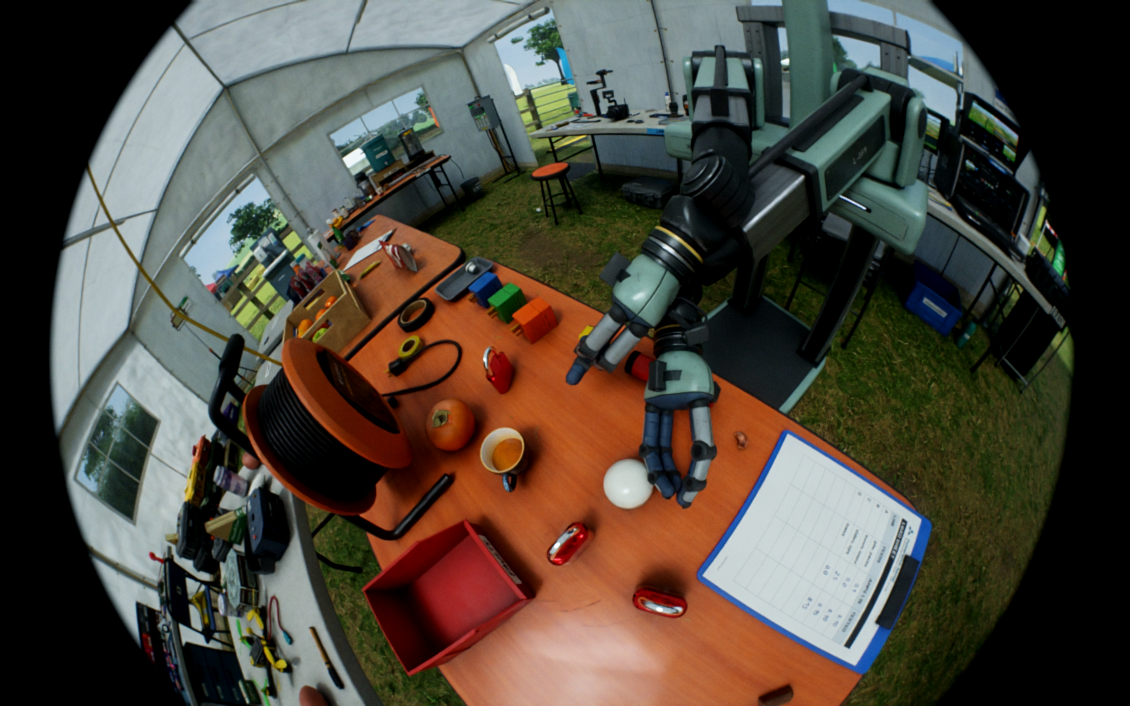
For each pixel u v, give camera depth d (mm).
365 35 1507
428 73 2519
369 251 1286
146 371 1122
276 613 282
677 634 223
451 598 301
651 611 221
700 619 227
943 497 440
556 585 296
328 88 1847
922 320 898
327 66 1643
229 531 382
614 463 341
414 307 742
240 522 427
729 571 249
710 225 234
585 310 568
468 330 629
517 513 367
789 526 253
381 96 2343
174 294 1442
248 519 366
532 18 1668
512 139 3545
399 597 299
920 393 736
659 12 1150
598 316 549
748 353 922
